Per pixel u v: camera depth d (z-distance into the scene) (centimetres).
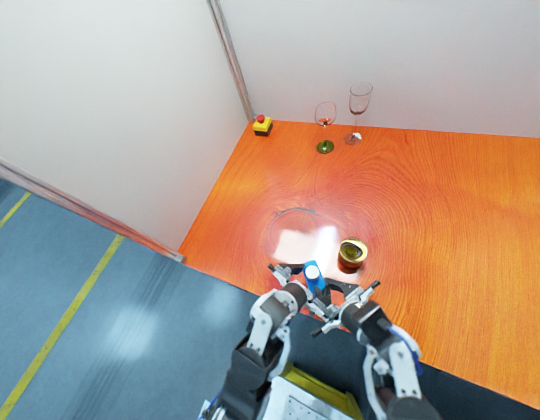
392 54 65.0
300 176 86.0
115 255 195.6
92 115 48.7
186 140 75.0
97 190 53.3
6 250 236.2
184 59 66.5
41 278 205.1
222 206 88.8
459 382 106.4
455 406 103.1
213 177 93.5
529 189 63.8
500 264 57.5
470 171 70.4
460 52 59.0
